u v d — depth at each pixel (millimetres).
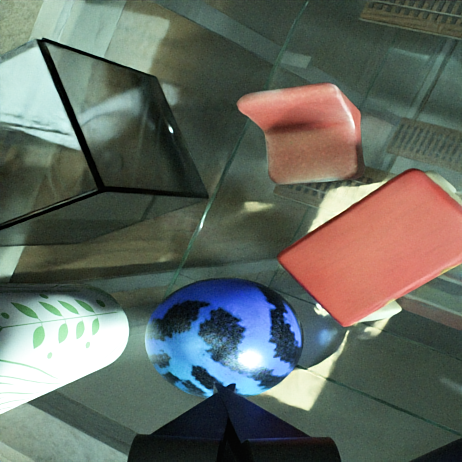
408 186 231
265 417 197
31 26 394
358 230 239
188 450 160
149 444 162
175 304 264
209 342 250
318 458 160
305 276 248
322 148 272
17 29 398
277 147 279
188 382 258
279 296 275
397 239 234
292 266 250
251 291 266
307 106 257
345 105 255
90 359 306
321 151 272
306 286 248
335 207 516
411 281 232
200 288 268
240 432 185
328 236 244
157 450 160
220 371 251
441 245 228
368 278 238
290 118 268
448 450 251
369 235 238
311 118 266
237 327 252
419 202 230
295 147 276
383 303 237
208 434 183
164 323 261
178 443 162
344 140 268
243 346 251
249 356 251
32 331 268
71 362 291
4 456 518
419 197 230
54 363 278
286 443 164
